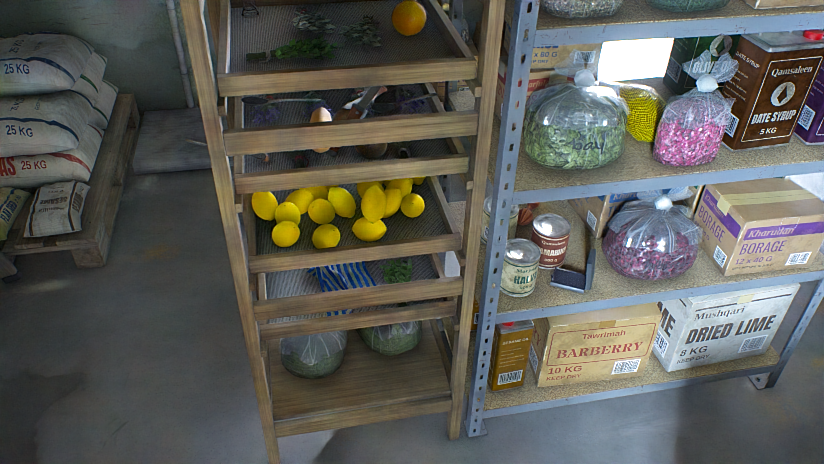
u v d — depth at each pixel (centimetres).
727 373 209.5
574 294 177.4
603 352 196.6
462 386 186.5
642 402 214.1
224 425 204.0
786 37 149.9
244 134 126.5
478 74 131.4
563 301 175.2
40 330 233.0
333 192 164.5
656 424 207.6
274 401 186.5
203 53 115.1
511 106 134.0
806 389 219.6
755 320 202.7
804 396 217.4
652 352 215.0
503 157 141.3
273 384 191.1
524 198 149.4
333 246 153.6
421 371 196.0
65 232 250.4
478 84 130.7
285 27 149.5
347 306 159.3
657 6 131.6
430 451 198.4
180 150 313.0
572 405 212.6
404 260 188.7
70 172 271.2
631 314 190.3
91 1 315.4
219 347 228.6
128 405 209.1
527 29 125.0
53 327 234.3
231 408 209.0
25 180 270.2
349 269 183.5
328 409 184.8
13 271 248.1
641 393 216.9
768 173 159.9
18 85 268.3
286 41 143.3
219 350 227.6
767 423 208.8
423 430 204.1
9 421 203.6
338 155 149.0
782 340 236.6
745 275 184.8
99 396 211.5
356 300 158.7
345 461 195.2
